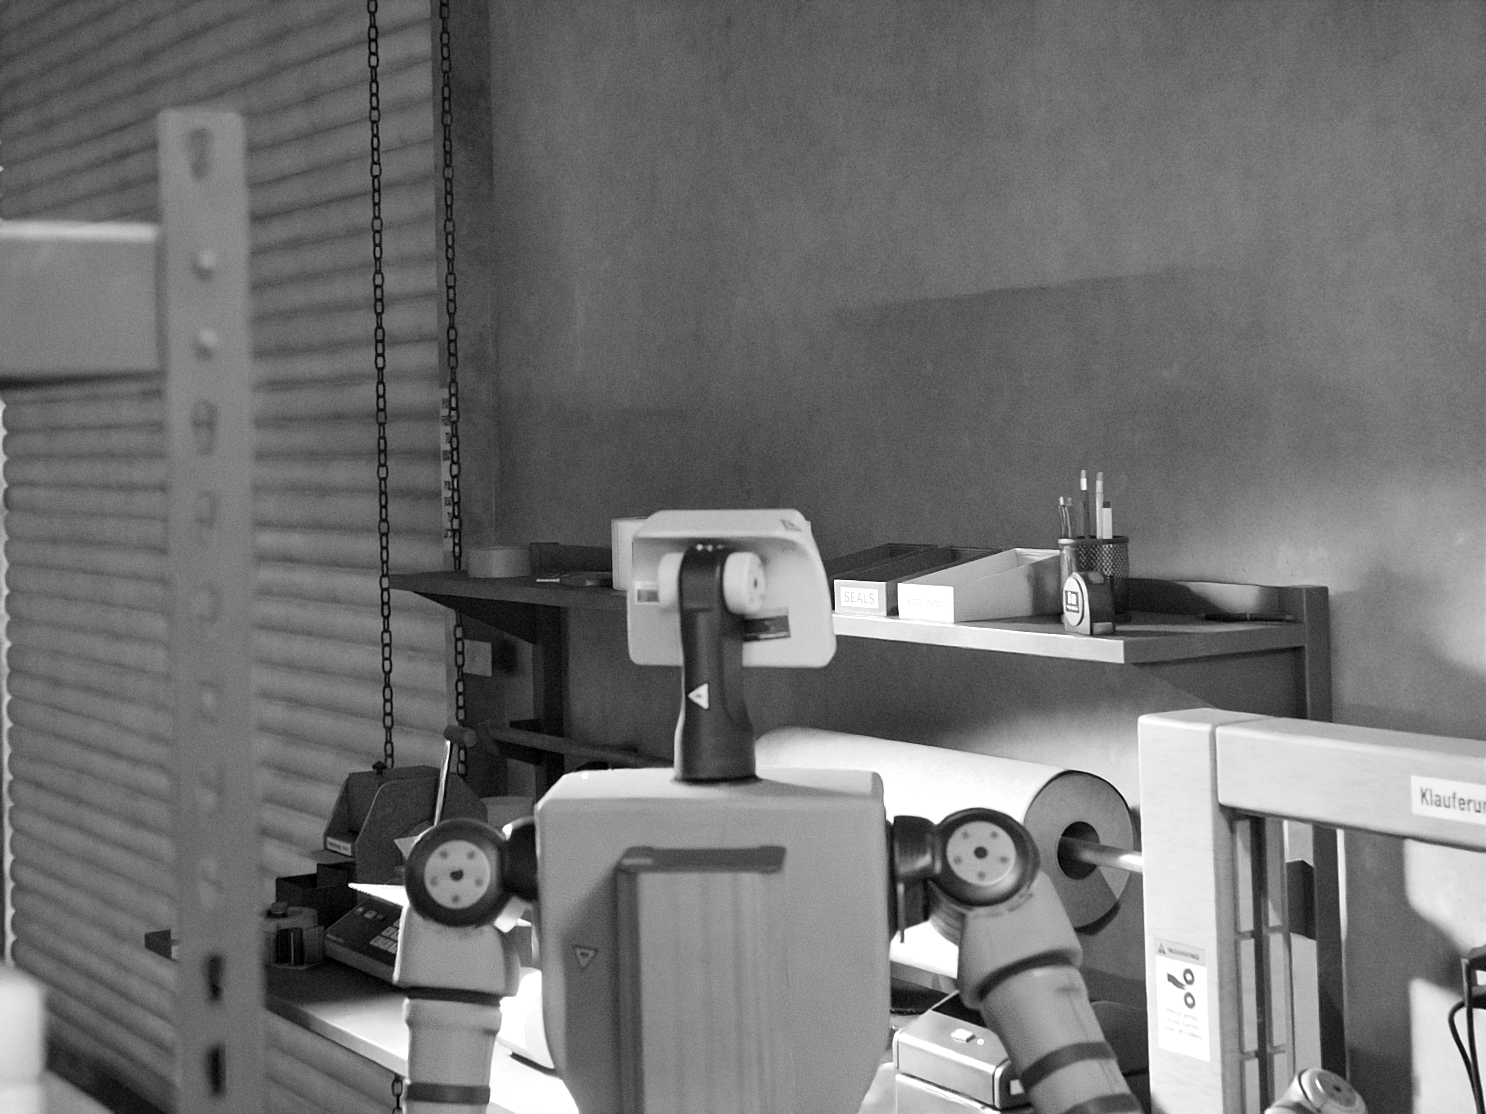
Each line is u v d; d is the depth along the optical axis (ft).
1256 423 9.243
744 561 6.697
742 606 6.692
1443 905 8.498
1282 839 7.913
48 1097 3.942
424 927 6.746
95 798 20.267
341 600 16.067
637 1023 6.118
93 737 20.305
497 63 14.485
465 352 14.384
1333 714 8.923
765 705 12.084
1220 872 7.763
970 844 6.628
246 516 3.358
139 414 19.301
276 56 16.897
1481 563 8.353
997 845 6.618
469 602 13.475
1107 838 9.510
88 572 20.534
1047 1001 6.382
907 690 11.098
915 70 11.029
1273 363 9.168
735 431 12.304
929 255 10.946
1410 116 8.609
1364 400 8.792
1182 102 9.575
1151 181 9.725
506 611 13.597
